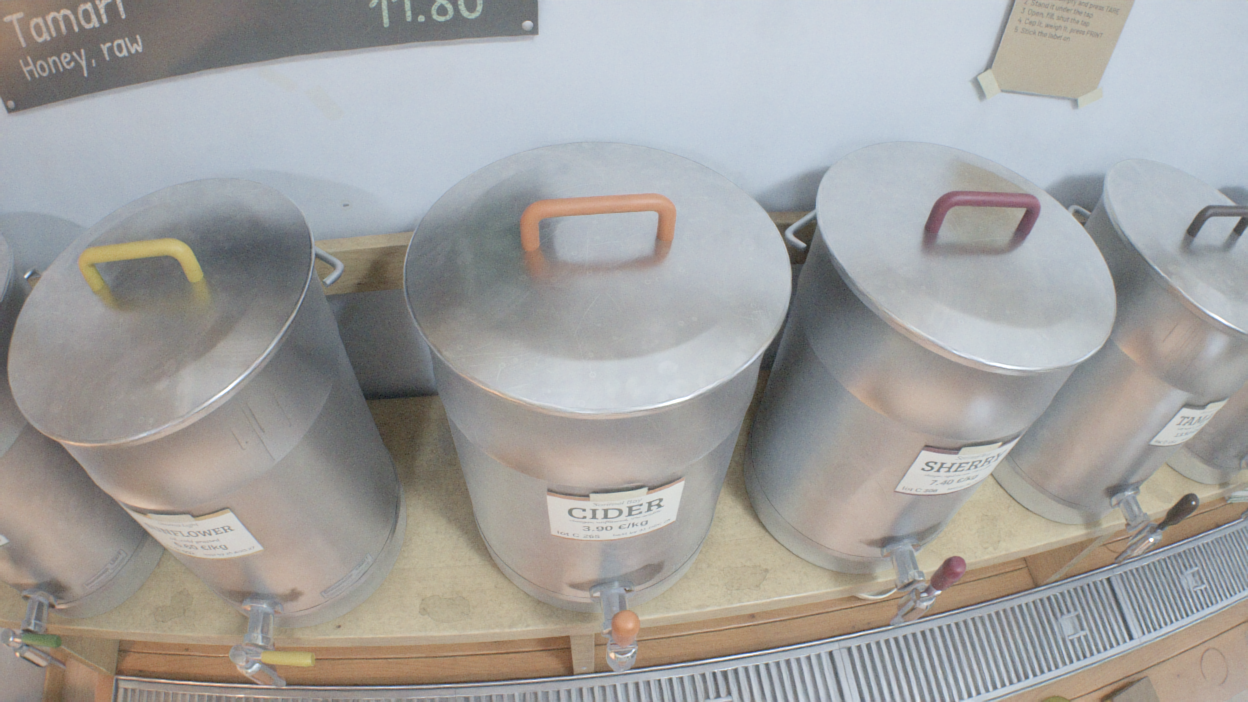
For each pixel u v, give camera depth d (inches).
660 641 38.44
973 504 31.24
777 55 22.72
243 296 17.00
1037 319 18.21
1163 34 22.63
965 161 23.00
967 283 18.80
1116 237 22.69
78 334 15.70
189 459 16.08
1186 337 20.89
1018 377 18.05
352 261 25.53
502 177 20.56
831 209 20.75
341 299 28.53
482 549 28.75
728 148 25.61
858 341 20.13
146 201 19.59
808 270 22.56
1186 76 24.35
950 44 22.86
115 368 15.17
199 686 33.01
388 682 35.56
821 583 28.59
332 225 25.48
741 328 17.42
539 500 20.05
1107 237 23.29
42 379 14.82
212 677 34.12
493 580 27.91
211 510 17.88
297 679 34.93
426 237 18.94
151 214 18.96
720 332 17.23
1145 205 22.68
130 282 16.88
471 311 17.13
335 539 22.89
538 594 26.82
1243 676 35.72
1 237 18.47
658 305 17.49
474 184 20.44
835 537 26.79
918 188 21.43
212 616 25.39
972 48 23.04
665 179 20.80
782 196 27.77
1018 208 21.34
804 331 22.80
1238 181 29.95
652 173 20.95
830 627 39.31
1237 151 28.17
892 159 22.55
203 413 15.31
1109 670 36.99
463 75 21.71
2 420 17.20
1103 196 23.84
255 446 17.54
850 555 27.47
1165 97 25.26
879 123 25.43
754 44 22.30
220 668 34.56
